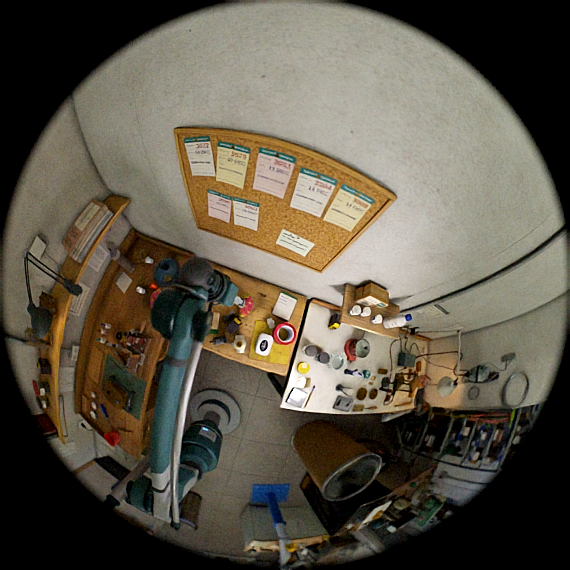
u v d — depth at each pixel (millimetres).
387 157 221
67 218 243
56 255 225
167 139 259
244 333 833
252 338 832
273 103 184
